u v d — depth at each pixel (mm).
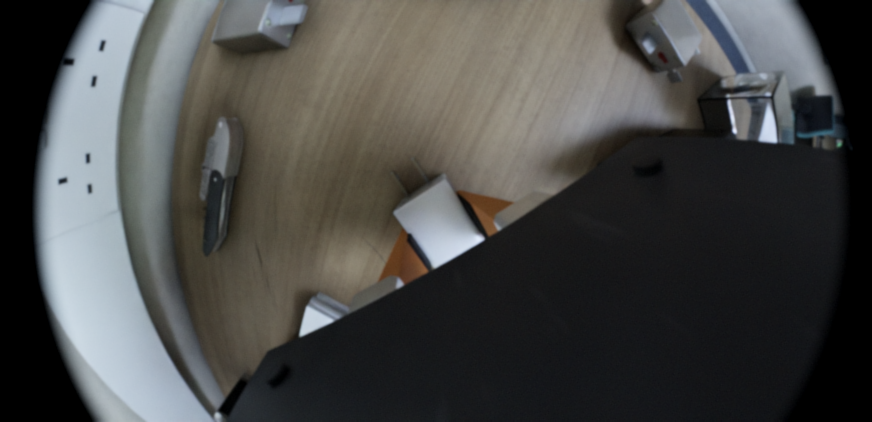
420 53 111
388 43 109
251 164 125
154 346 94
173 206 131
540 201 53
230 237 140
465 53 111
